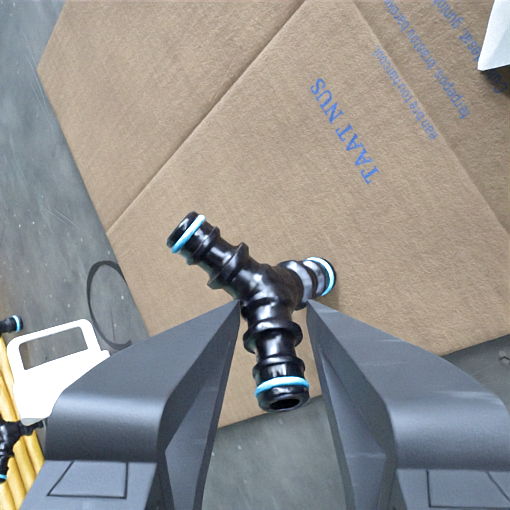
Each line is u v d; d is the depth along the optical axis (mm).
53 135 326
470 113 136
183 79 218
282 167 186
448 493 62
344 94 162
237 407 228
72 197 321
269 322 132
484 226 138
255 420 226
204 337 103
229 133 203
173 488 96
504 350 143
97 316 323
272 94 184
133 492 64
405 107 148
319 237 179
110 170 274
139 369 83
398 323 162
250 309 140
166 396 72
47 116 327
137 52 239
